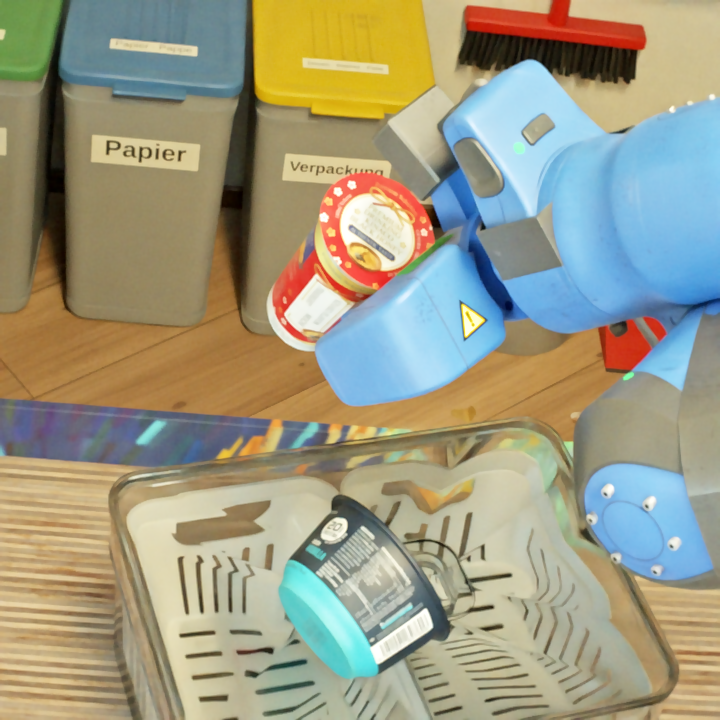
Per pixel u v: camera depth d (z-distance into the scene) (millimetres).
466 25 2724
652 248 825
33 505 1354
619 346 2865
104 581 1311
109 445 1410
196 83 2456
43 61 2447
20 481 1369
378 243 1025
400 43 2592
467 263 933
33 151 2544
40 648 1260
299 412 2667
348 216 1024
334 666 1080
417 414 2697
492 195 893
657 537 798
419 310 912
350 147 2539
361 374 934
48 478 1376
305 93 2471
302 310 1071
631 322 2909
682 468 775
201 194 2590
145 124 2504
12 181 2562
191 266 2681
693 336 830
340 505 1082
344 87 2499
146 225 2626
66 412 1429
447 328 920
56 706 1227
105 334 2731
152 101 2478
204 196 2593
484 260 951
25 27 2499
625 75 2791
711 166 791
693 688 1312
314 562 1051
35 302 2761
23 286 2710
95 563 1322
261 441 1435
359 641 1041
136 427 1428
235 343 2755
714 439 771
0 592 1291
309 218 2622
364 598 1038
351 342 927
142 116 2495
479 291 935
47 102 2615
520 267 893
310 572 1048
